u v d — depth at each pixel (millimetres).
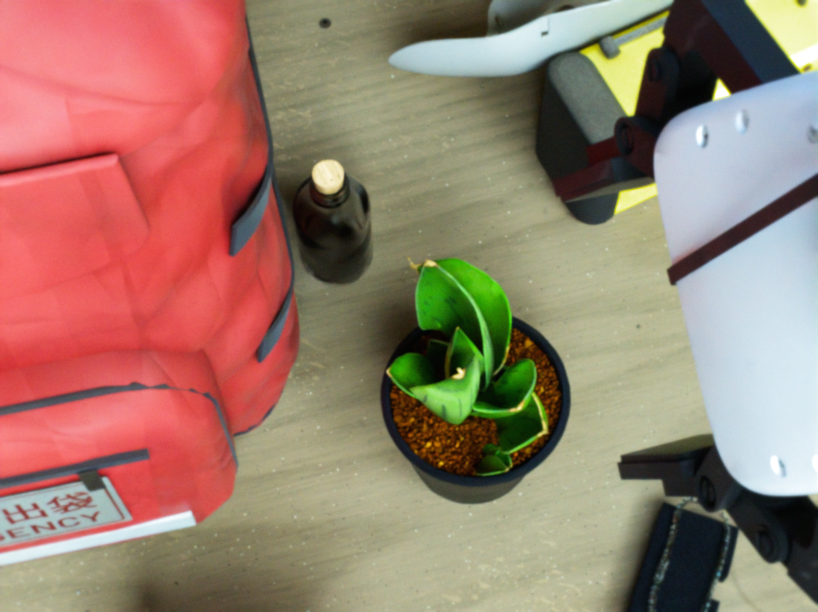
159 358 681
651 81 447
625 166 462
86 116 506
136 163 546
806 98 367
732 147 393
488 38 828
